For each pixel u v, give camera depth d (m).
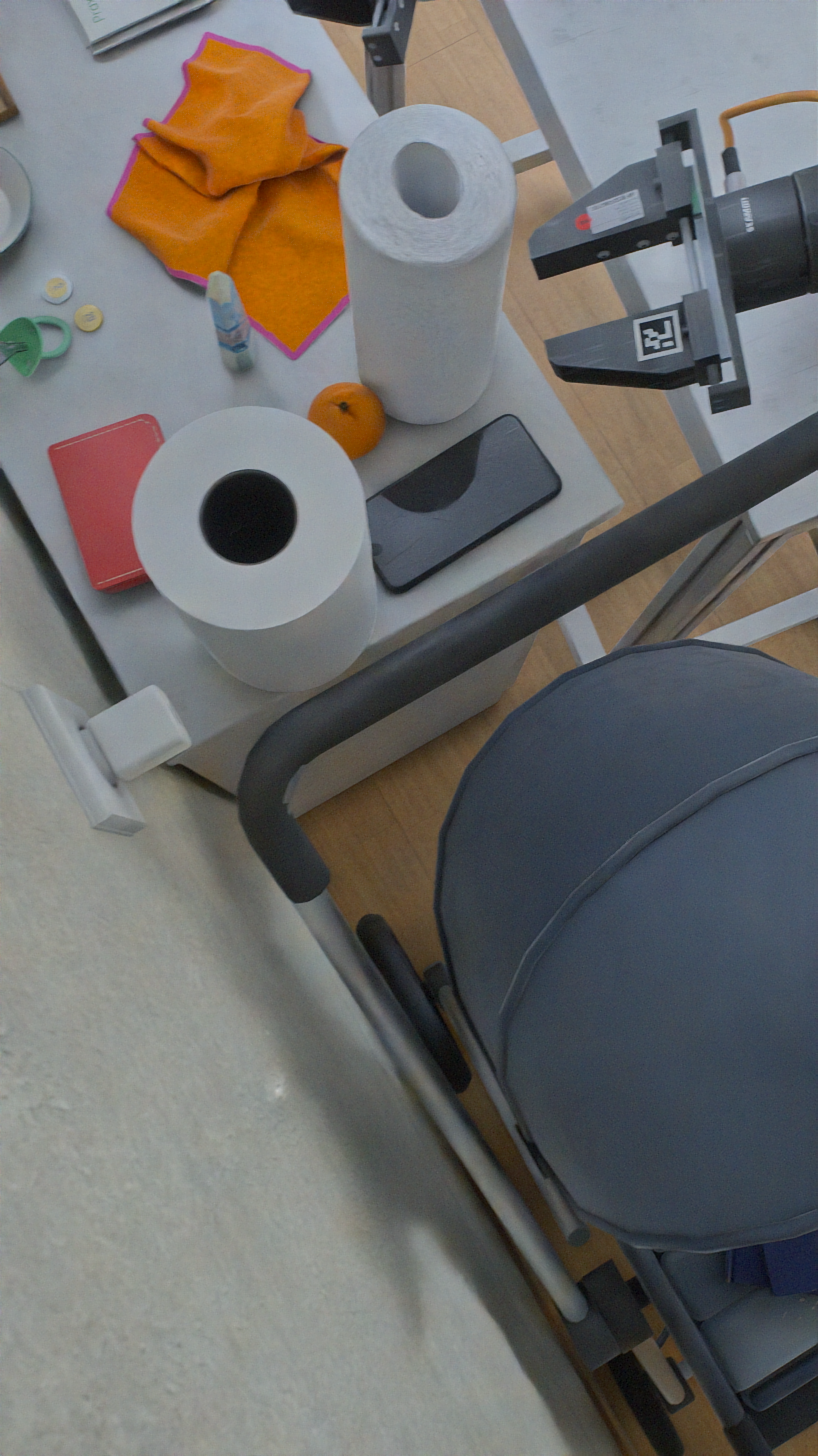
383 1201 0.807
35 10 0.927
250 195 0.884
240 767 1.071
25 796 0.499
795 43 0.900
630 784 0.730
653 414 1.771
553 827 0.753
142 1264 0.341
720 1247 0.639
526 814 0.781
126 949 0.520
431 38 1.870
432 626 0.954
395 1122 1.124
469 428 0.872
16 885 0.422
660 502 0.685
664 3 0.905
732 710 0.753
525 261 1.810
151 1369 0.309
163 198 0.900
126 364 0.880
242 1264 0.431
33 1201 0.296
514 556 0.856
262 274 0.889
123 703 0.624
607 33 0.901
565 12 0.904
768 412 0.853
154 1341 0.320
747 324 0.863
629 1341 1.016
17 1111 0.317
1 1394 0.236
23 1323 0.259
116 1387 0.284
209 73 0.901
